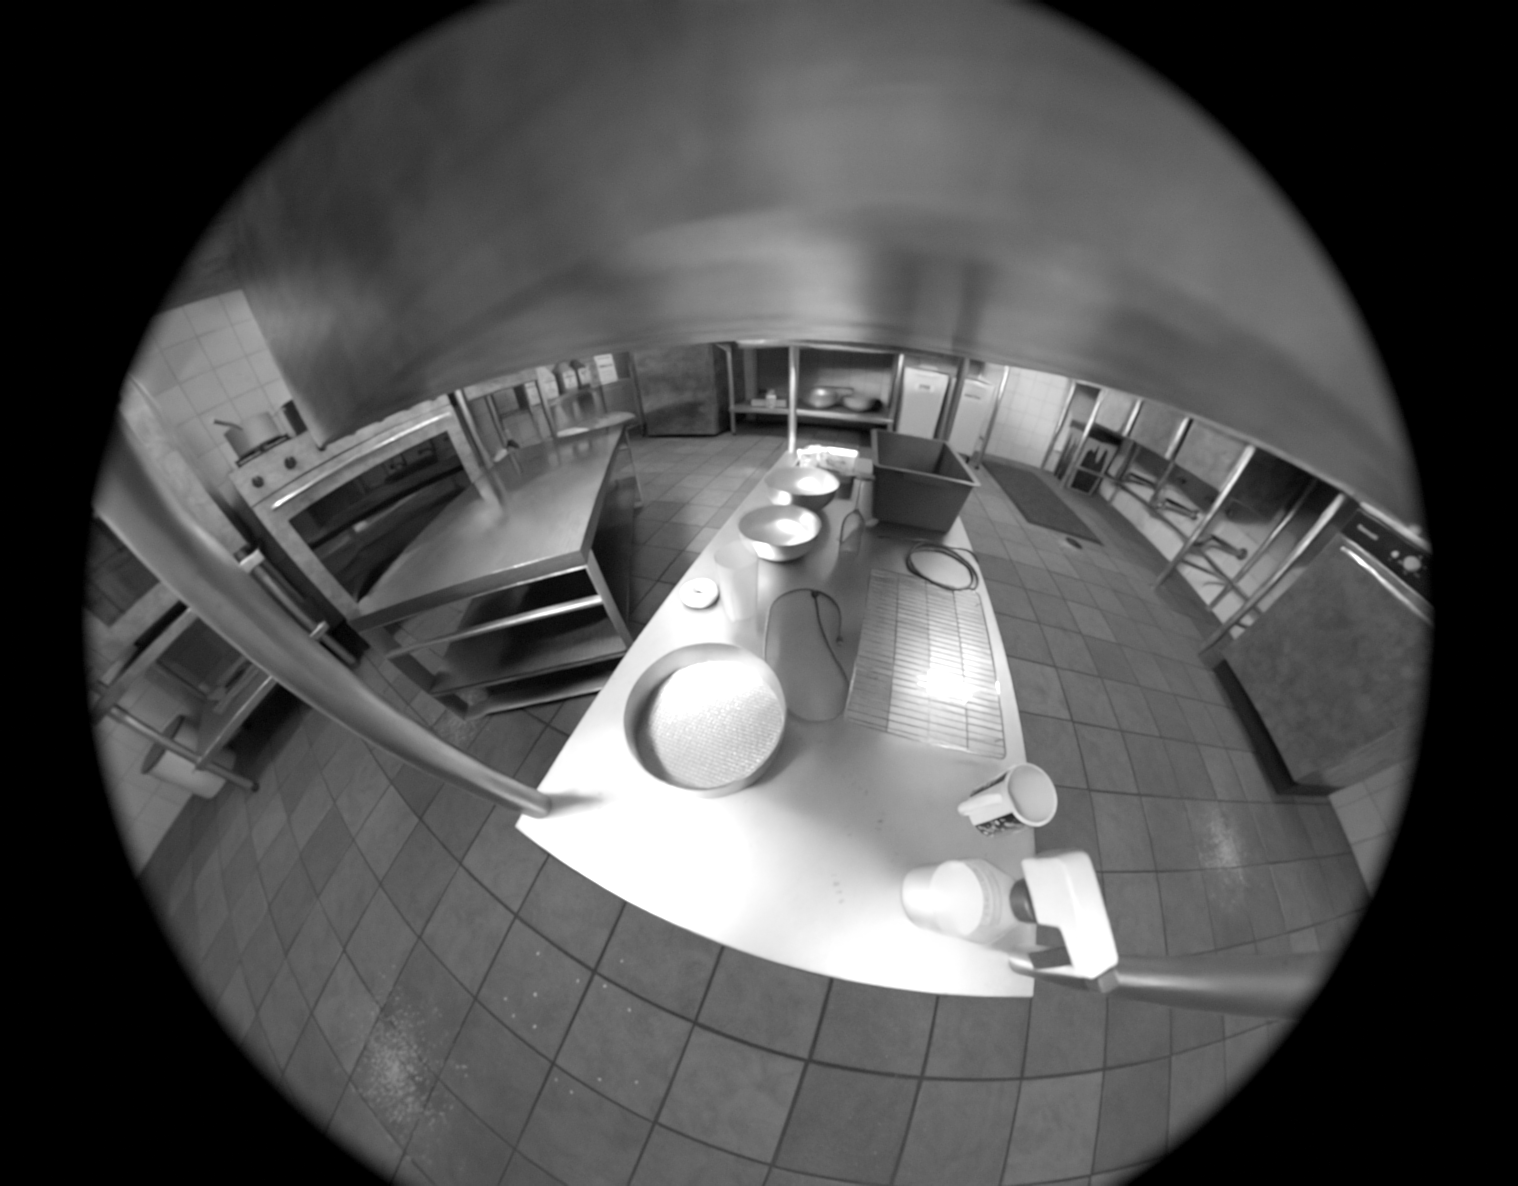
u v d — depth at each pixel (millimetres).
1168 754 528
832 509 969
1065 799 527
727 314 103
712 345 1996
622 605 801
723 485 1733
